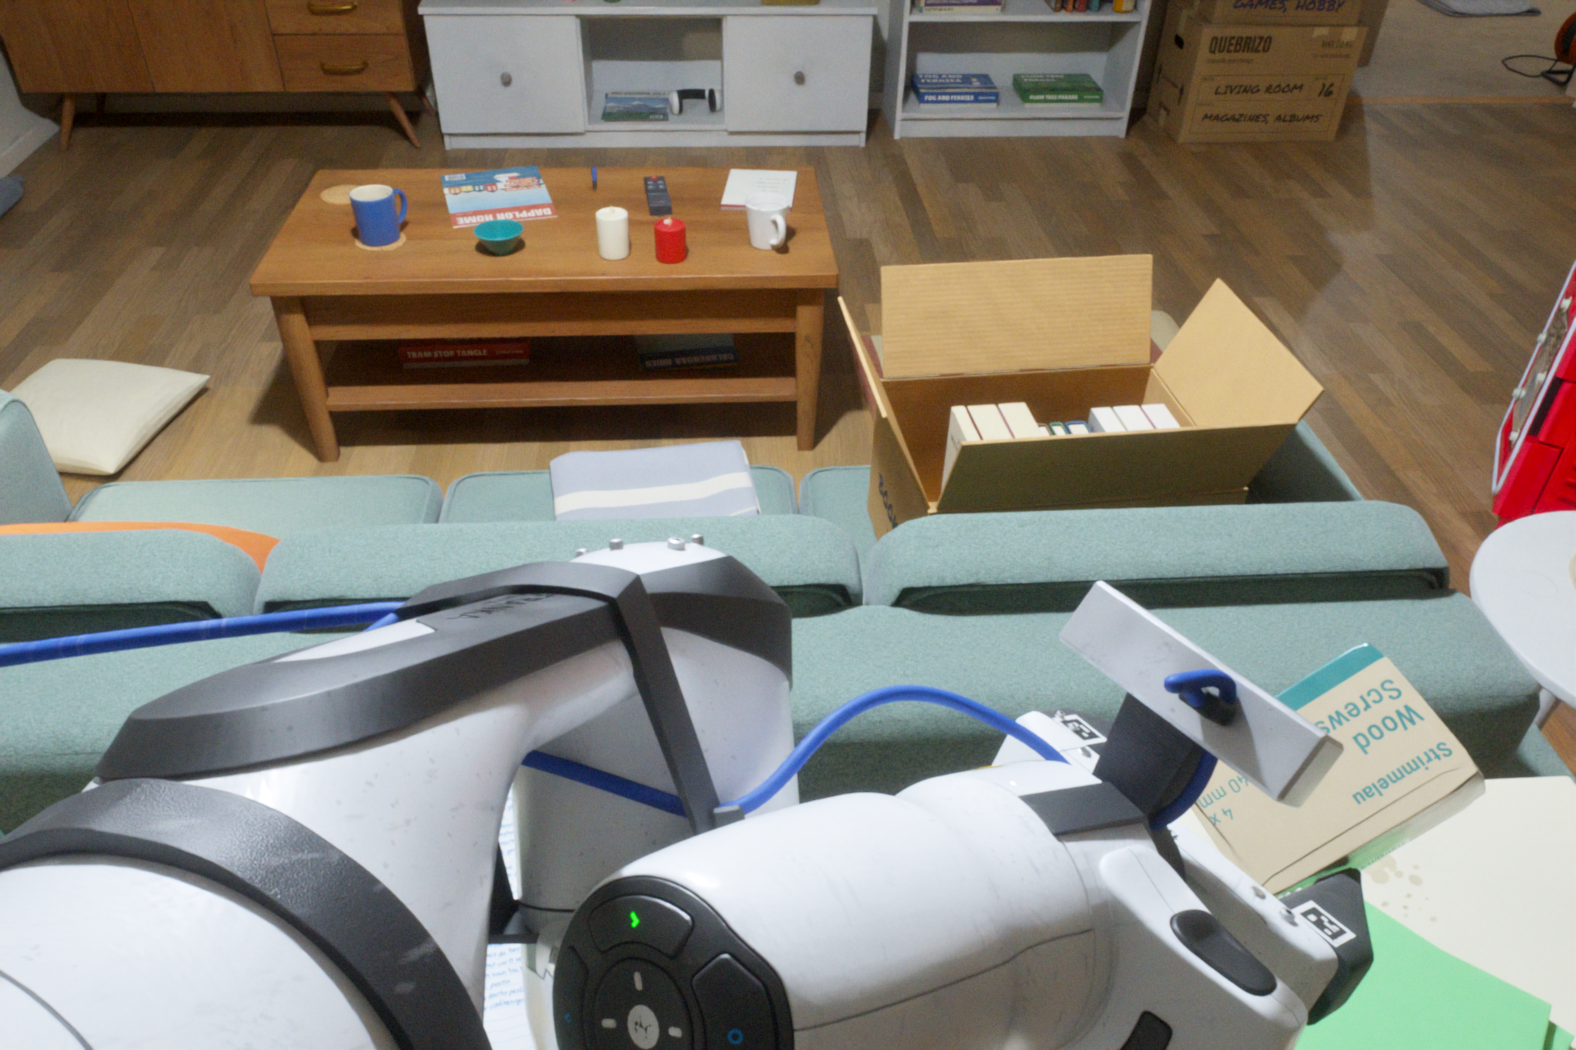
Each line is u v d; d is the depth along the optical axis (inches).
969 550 39.37
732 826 12.41
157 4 139.01
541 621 11.24
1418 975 29.45
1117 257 61.38
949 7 150.96
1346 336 118.65
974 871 12.57
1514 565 59.32
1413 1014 28.63
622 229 89.43
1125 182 149.14
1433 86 181.65
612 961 11.39
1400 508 41.48
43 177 143.82
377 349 102.04
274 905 7.17
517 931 14.68
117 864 7.26
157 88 144.75
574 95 149.58
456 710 9.55
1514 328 120.65
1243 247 134.67
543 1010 14.14
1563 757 75.48
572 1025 11.64
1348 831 18.75
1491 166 155.85
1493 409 108.30
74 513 65.91
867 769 36.49
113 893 6.96
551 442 101.19
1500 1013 28.69
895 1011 11.13
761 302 92.34
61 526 47.39
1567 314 90.84
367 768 8.40
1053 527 40.15
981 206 142.36
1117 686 36.79
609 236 89.40
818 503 68.01
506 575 13.25
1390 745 18.91
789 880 11.31
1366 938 16.77
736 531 39.58
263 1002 6.68
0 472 60.51
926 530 40.01
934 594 39.30
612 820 14.06
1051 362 62.13
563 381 98.49
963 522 40.16
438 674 9.48
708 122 154.41
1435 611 39.85
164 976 6.45
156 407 99.54
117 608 37.49
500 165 149.59
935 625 38.78
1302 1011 13.27
